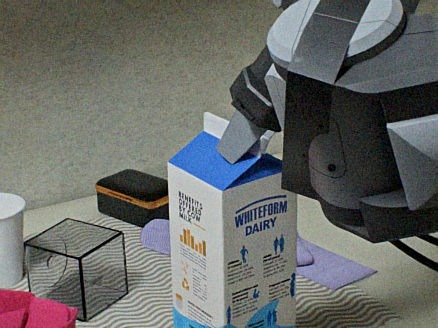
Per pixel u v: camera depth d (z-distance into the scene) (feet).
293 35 2.102
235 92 3.090
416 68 1.955
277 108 2.266
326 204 2.272
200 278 3.390
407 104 1.971
